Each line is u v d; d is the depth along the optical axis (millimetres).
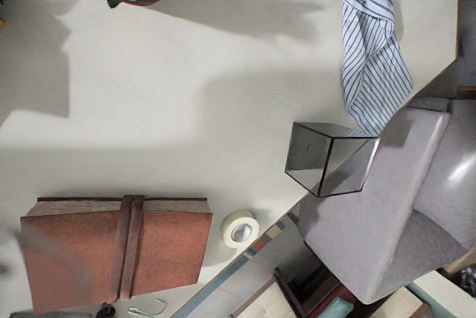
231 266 1423
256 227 311
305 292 1729
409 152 537
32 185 196
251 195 307
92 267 219
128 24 178
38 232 184
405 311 1106
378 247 654
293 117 283
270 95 257
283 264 1666
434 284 979
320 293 1354
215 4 197
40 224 182
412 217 942
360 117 324
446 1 311
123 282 239
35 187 198
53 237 191
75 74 178
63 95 180
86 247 208
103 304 266
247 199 307
